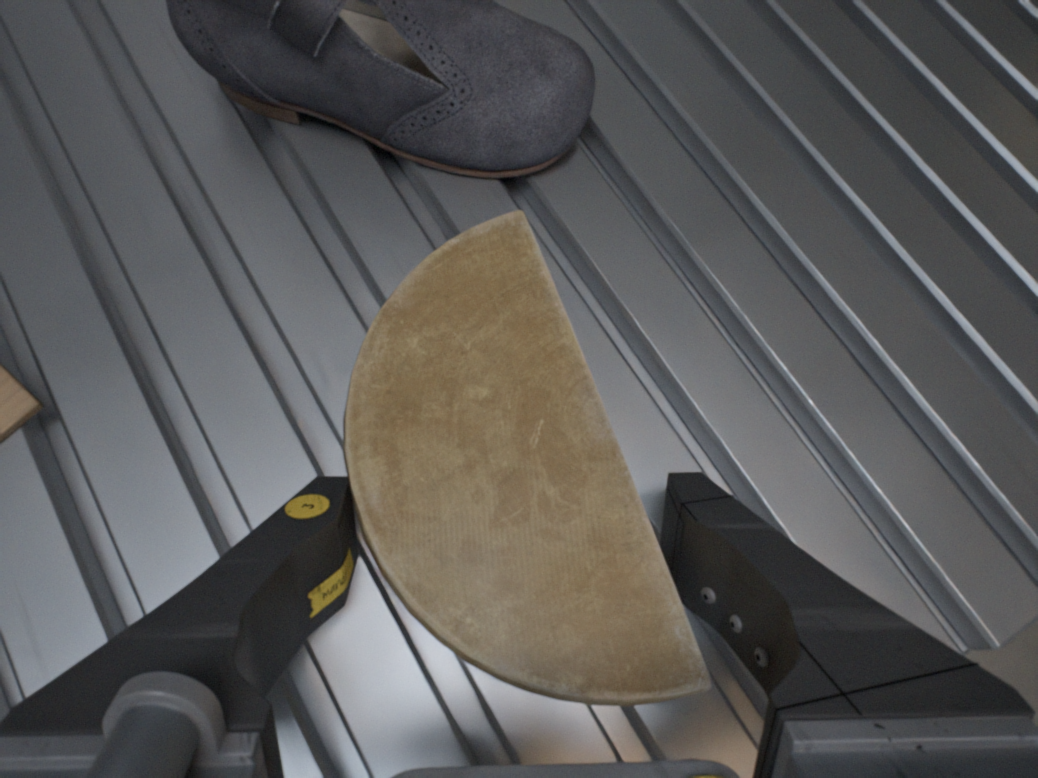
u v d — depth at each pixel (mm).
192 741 103
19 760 107
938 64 276
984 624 201
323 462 215
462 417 181
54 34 250
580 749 182
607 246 236
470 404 182
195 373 210
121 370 208
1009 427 223
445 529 171
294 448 204
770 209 246
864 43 277
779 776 116
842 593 141
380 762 178
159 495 197
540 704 185
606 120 254
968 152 261
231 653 126
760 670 151
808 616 135
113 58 263
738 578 155
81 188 242
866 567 204
